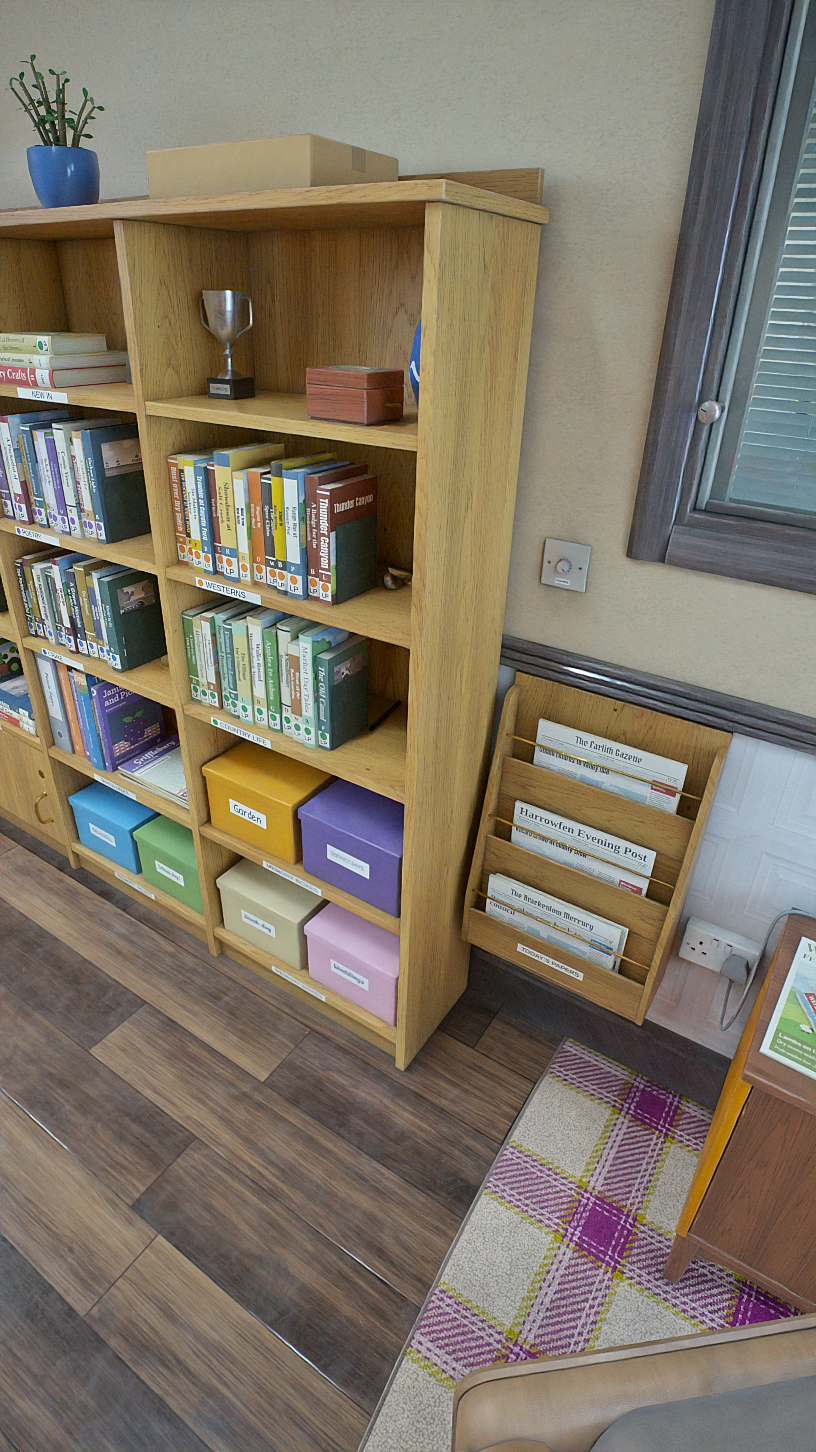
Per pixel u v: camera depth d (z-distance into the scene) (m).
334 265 1.341
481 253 1.018
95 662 1.814
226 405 1.308
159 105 1.442
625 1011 1.513
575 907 1.514
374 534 1.364
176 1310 1.297
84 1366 1.217
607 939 1.482
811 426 1.121
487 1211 1.458
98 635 1.781
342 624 1.287
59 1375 1.204
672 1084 1.696
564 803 1.501
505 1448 0.410
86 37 1.470
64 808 2.203
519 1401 0.431
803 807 1.294
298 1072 1.724
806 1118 1.029
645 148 1.038
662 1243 1.410
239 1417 1.167
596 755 1.431
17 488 1.702
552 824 1.500
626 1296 1.330
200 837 1.823
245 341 1.489
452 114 1.159
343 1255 1.387
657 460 1.183
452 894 1.656
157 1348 1.245
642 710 1.378
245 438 1.567
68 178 1.358
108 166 1.571
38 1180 1.485
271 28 1.259
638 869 1.428
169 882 2.048
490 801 1.556
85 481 1.565
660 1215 1.456
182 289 1.332
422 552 1.134
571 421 1.253
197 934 2.069
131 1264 1.359
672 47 0.973
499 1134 1.605
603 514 1.286
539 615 1.433
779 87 0.955
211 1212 1.447
